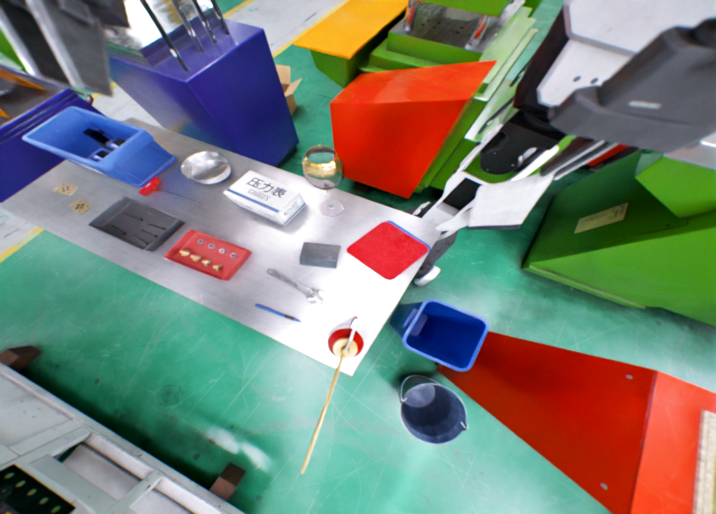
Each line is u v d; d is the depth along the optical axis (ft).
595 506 3.232
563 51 0.957
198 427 3.591
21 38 0.480
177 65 2.833
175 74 2.769
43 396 3.417
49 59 0.523
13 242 4.780
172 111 3.586
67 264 4.596
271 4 8.180
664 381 1.385
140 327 4.146
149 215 1.959
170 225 1.828
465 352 2.637
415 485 3.324
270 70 3.597
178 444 3.513
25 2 0.454
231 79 3.165
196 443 3.516
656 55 0.430
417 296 4.330
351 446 3.495
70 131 1.986
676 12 0.711
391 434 3.547
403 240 1.860
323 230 1.913
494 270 4.512
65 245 4.750
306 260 1.754
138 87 3.304
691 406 1.337
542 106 1.189
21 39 0.481
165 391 3.774
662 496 1.192
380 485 3.325
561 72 1.008
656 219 2.645
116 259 1.826
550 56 1.001
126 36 2.734
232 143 3.820
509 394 2.219
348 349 1.202
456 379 3.076
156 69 2.806
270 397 3.736
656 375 1.400
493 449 3.474
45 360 3.952
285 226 1.929
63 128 1.941
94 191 2.068
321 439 3.528
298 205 1.884
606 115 0.521
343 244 1.866
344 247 1.856
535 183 0.800
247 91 3.478
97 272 4.532
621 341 4.025
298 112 6.160
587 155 0.656
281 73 5.431
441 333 3.395
